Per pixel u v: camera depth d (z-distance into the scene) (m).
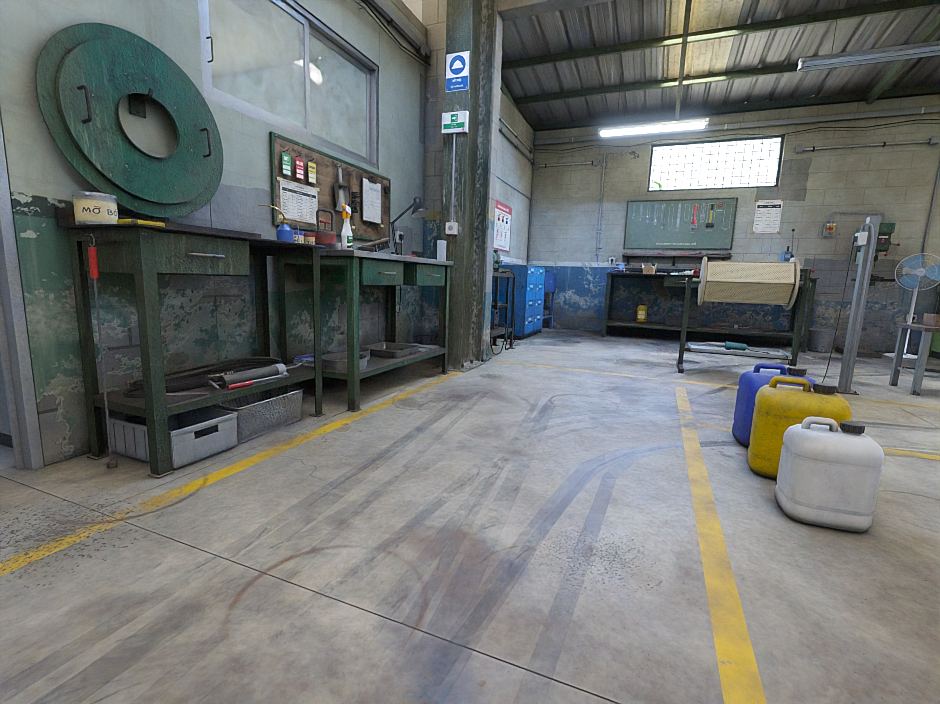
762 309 6.089
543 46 5.079
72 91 1.553
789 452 1.454
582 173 6.734
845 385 3.284
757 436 1.753
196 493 1.474
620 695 0.802
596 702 0.787
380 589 1.052
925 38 4.227
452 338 3.560
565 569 1.150
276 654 0.863
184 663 0.836
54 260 1.600
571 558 1.197
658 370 3.922
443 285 3.528
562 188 6.874
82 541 1.195
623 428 2.299
